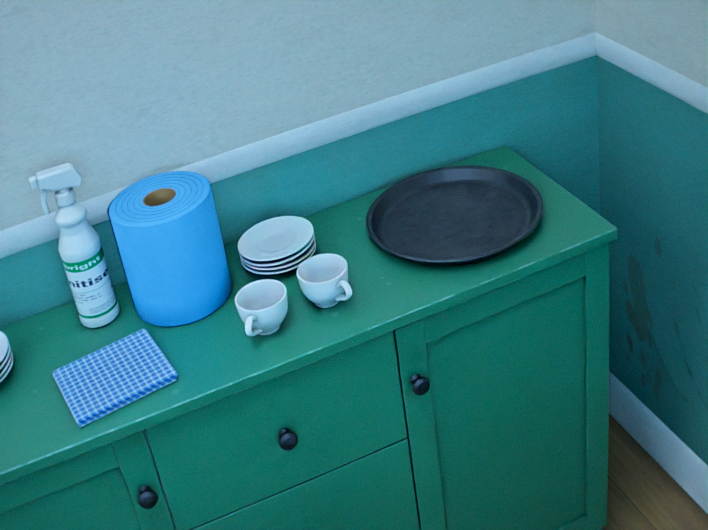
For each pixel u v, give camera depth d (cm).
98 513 161.5
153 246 166.7
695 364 213.1
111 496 161.1
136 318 179.0
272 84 187.0
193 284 172.0
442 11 195.0
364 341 166.4
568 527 212.1
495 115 210.4
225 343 168.4
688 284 207.0
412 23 193.5
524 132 215.4
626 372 244.3
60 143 174.9
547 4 204.1
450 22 196.8
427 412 180.6
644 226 217.1
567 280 181.2
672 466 234.0
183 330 173.5
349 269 181.7
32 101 169.6
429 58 198.3
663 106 196.7
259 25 181.1
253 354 164.6
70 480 155.7
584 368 194.0
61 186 166.7
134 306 182.5
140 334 172.5
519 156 208.0
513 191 195.5
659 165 204.4
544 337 185.9
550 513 208.7
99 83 173.3
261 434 167.3
